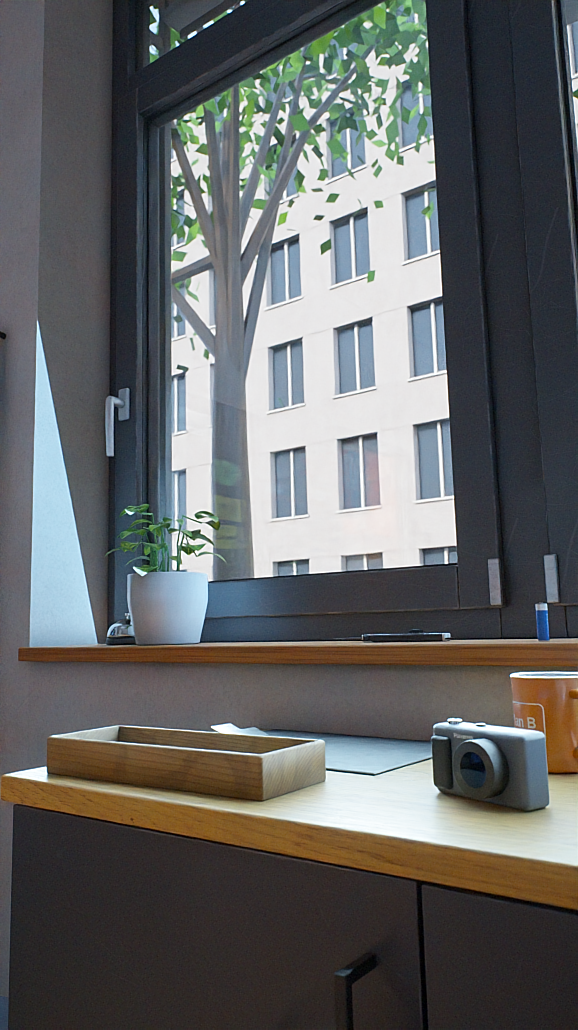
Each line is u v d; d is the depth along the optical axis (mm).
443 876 550
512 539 1218
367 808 666
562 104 1235
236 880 671
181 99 1803
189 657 1290
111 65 1968
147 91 1836
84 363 1794
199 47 1775
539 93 1244
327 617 1409
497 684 1004
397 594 1304
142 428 1755
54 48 1824
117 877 757
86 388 1791
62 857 808
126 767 800
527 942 521
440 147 1343
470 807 660
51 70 1810
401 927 576
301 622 1442
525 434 1222
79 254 1818
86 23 1915
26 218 1767
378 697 1105
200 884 694
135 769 792
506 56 1309
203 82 1751
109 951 753
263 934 648
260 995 644
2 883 1573
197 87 1764
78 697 1492
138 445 1738
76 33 1885
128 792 756
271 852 656
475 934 542
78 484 1743
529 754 644
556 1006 506
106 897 763
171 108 1827
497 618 1219
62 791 803
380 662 1076
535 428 1214
